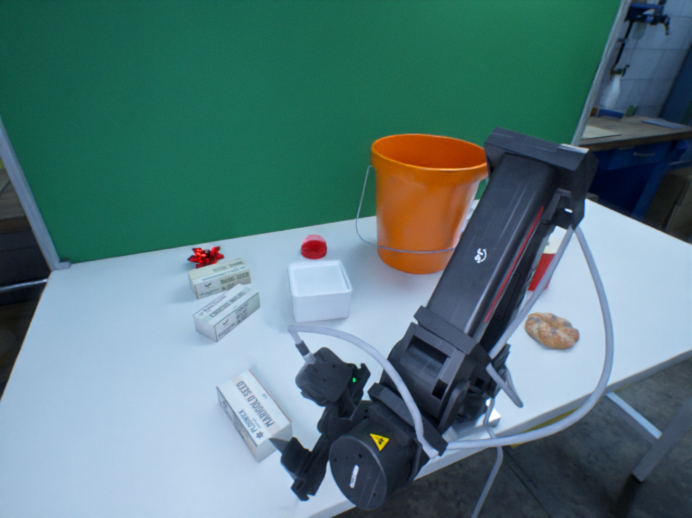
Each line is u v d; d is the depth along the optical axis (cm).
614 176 266.0
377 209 89.5
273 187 99.7
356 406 42.0
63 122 75.6
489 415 55.0
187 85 80.7
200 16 75.6
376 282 87.8
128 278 85.7
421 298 83.4
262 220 103.3
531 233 36.5
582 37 114.2
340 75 92.0
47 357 65.6
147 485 48.6
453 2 93.8
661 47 278.5
